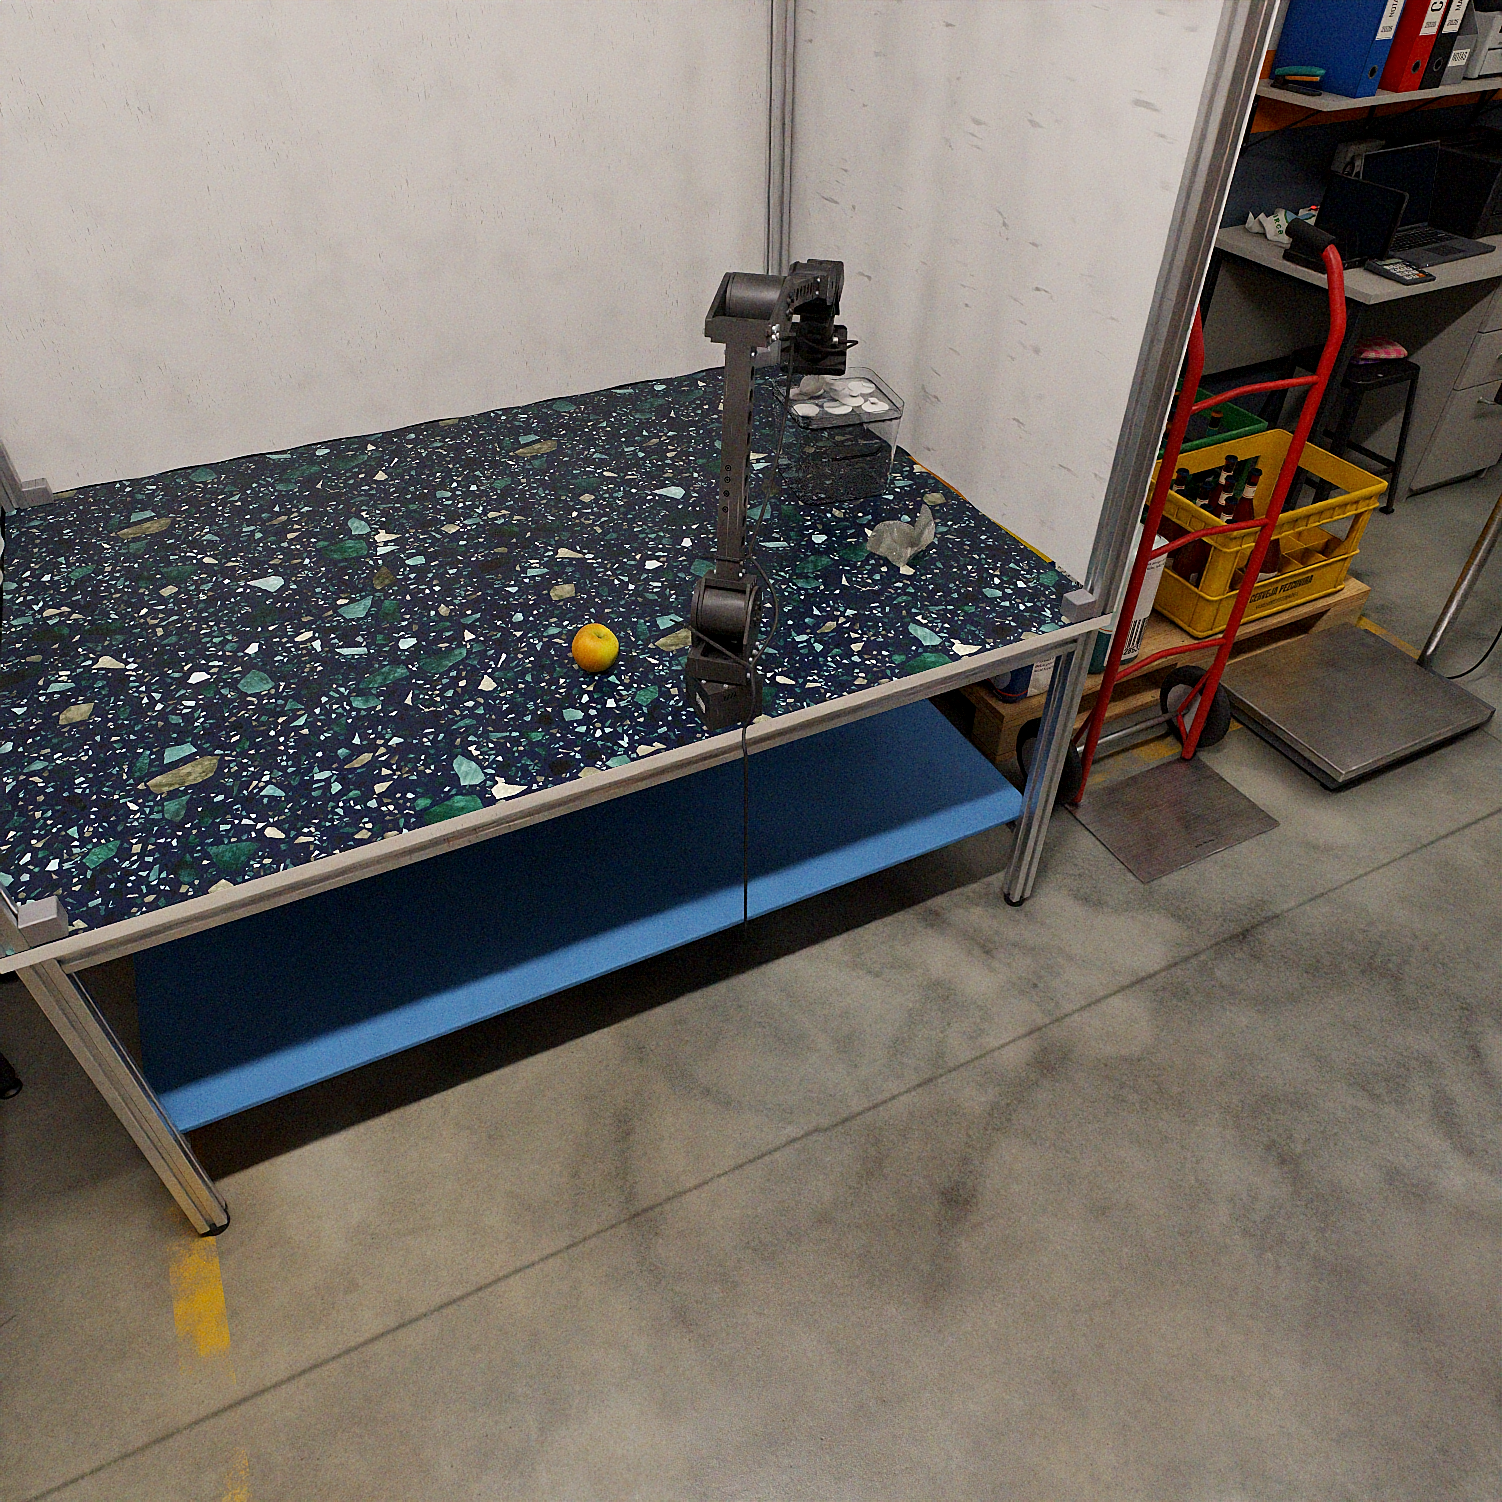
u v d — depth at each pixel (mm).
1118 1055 1984
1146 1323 1636
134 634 1725
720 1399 1557
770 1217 1756
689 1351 1605
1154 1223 1751
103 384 1997
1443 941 2183
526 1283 1677
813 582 1845
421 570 1870
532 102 2036
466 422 2309
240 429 2157
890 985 2099
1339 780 2438
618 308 2350
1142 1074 1954
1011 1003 2068
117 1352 1601
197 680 1637
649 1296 1663
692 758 1565
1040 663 2472
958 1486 1478
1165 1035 2016
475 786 1464
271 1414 1541
